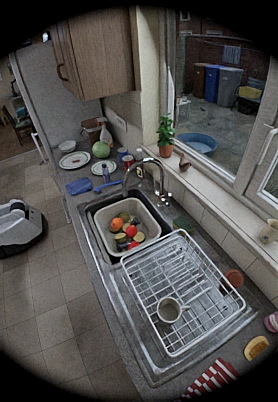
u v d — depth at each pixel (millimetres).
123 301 680
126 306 666
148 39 756
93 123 1468
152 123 1079
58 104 1422
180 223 879
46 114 1427
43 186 2728
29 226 1822
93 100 1533
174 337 579
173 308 621
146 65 838
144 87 911
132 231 1000
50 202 2453
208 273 732
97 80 846
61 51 880
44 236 2044
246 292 654
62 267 1756
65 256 1843
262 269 613
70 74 880
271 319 524
